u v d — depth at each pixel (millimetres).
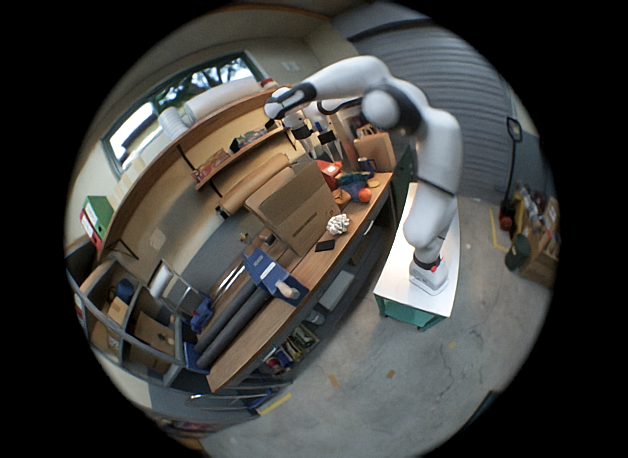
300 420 492
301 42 661
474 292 605
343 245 676
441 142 152
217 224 955
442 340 568
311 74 992
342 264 759
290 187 590
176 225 736
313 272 652
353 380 695
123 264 402
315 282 608
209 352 446
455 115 602
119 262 363
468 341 406
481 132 463
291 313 551
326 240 755
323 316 1052
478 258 723
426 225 284
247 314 557
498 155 421
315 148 1357
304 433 358
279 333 531
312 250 754
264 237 1043
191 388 405
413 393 389
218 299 774
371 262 1213
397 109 142
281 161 970
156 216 610
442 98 563
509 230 489
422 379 441
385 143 788
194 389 420
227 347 530
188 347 462
